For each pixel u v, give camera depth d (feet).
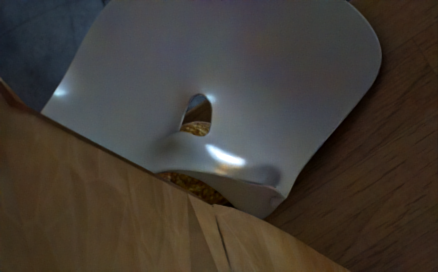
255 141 1.839
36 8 6.165
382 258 1.766
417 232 1.757
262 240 1.265
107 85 1.875
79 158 0.954
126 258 1.000
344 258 1.790
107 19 1.898
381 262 1.765
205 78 1.908
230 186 1.712
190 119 1.975
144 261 1.031
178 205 1.120
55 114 1.799
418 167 1.790
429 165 1.784
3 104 0.863
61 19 6.070
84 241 0.937
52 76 5.972
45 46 6.055
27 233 0.858
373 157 1.824
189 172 1.712
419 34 1.860
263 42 1.935
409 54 1.856
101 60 1.884
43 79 5.990
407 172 1.794
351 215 1.808
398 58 1.861
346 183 1.828
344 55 1.889
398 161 1.806
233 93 1.906
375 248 1.775
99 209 0.971
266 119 1.881
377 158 1.821
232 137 1.825
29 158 0.879
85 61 1.877
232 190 1.716
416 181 1.784
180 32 1.918
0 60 6.151
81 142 0.962
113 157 1.012
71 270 0.908
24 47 6.111
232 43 1.933
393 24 1.883
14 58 6.115
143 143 1.818
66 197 0.922
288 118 1.876
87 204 0.953
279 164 1.803
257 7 1.937
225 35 1.932
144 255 1.033
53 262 0.885
